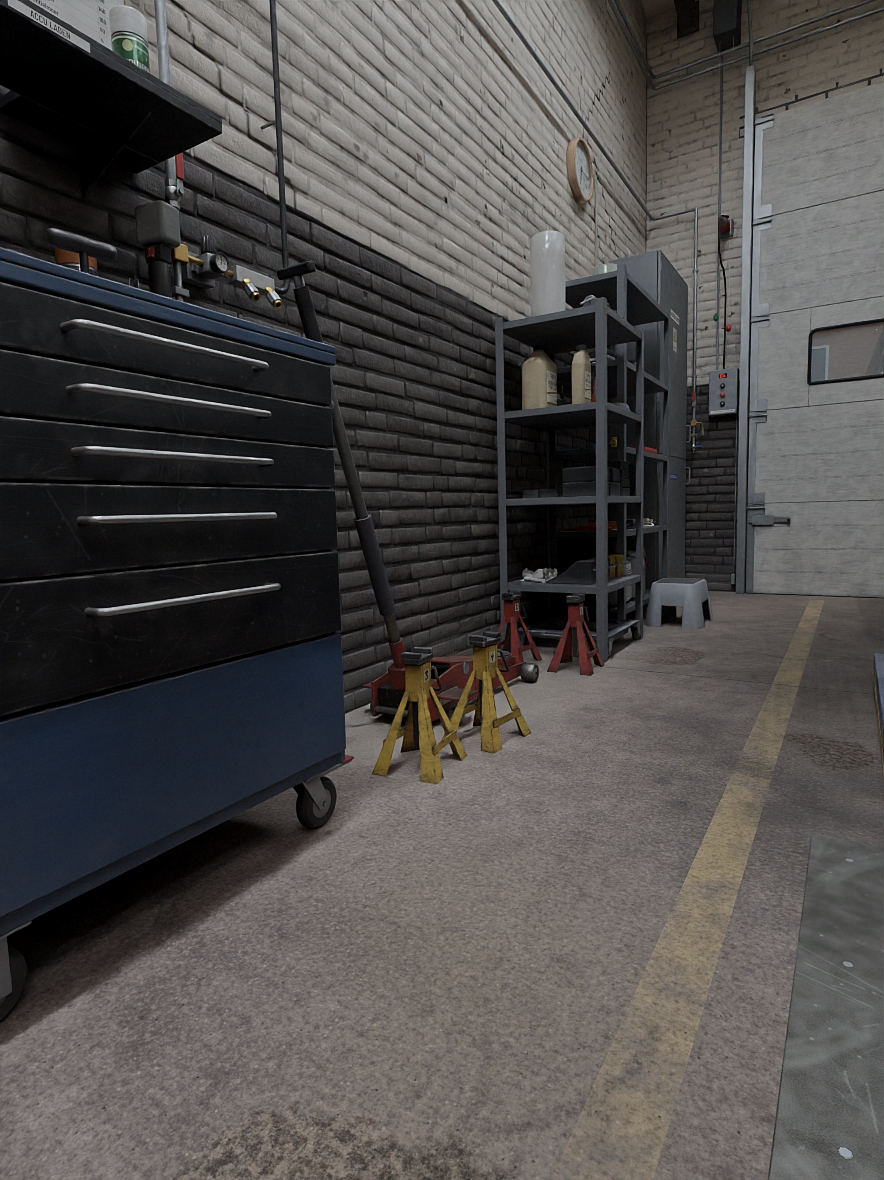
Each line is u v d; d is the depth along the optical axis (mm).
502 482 2792
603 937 952
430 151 2357
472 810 1368
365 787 1498
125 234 1391
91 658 842
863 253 4021
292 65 1783
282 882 1118
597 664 2597
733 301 4474
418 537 2367
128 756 894
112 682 867
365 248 2071
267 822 1340
